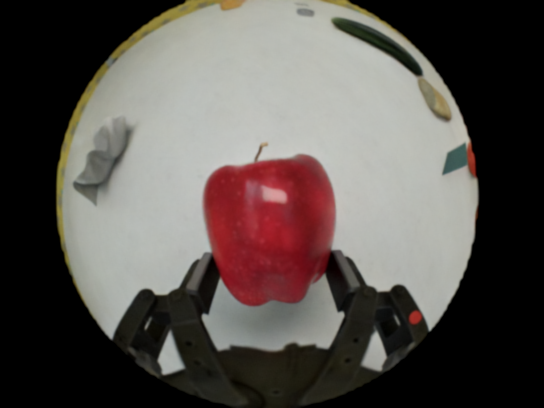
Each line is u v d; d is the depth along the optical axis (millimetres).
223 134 156
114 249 154
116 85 206
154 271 146
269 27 179
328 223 80
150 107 172
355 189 141
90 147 186
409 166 138
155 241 149
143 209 155
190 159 156
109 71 261
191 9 229
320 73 158
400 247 130
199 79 169
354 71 156
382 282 128
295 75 159
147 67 194
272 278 72
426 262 122
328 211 80
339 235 138
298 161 77
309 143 148
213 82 166
